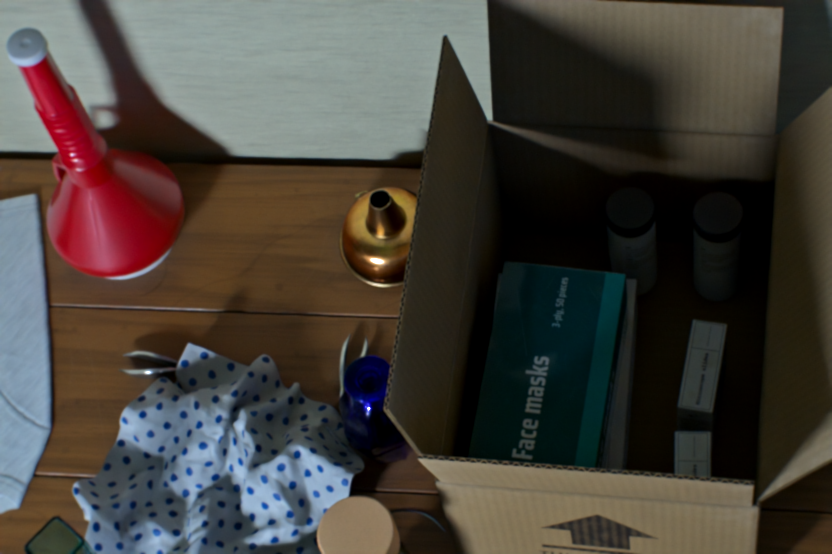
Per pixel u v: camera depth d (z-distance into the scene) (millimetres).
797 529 1627
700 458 1566
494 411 1537
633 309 1657
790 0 1564
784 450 1412
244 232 1822
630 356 1637
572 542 1554
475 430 1531
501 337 1567
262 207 1833
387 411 1373
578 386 1539
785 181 1539
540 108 1601
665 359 1709
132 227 1755
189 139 1850
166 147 1867
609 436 1597
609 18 1533
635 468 1664
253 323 1776
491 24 1556
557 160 1660
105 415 1750
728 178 1649
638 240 1646
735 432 1669
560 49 1560
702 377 1598
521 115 1608
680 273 1746
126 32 1696
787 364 1446
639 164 1648
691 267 1747
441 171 1492
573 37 1551
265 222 1825
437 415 1473
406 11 1628
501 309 1578
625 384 1625
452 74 1521
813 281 1444
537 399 1538
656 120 1590
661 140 1609
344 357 1736
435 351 1471
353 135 1815
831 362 1381
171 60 1729
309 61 1710
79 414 1753
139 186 1754
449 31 1648
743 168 1631
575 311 1570
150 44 1709
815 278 1442
